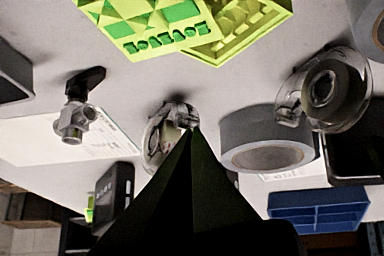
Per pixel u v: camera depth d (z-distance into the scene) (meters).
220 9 0.287
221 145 0.483
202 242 0.121
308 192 0.742
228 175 0.598
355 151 0.413
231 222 0.121
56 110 0.465
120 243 0.134
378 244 2.266
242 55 0.373
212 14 0.293
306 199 0.736
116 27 0.275
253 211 0.122
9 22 0.328
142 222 0.140
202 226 0.125
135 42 0.295
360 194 0.716
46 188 0.733
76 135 0.375
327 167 0.429
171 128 0.435
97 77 0.385
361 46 0.287
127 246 0.131
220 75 0.402
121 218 0.148
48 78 0.404
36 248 2.960
